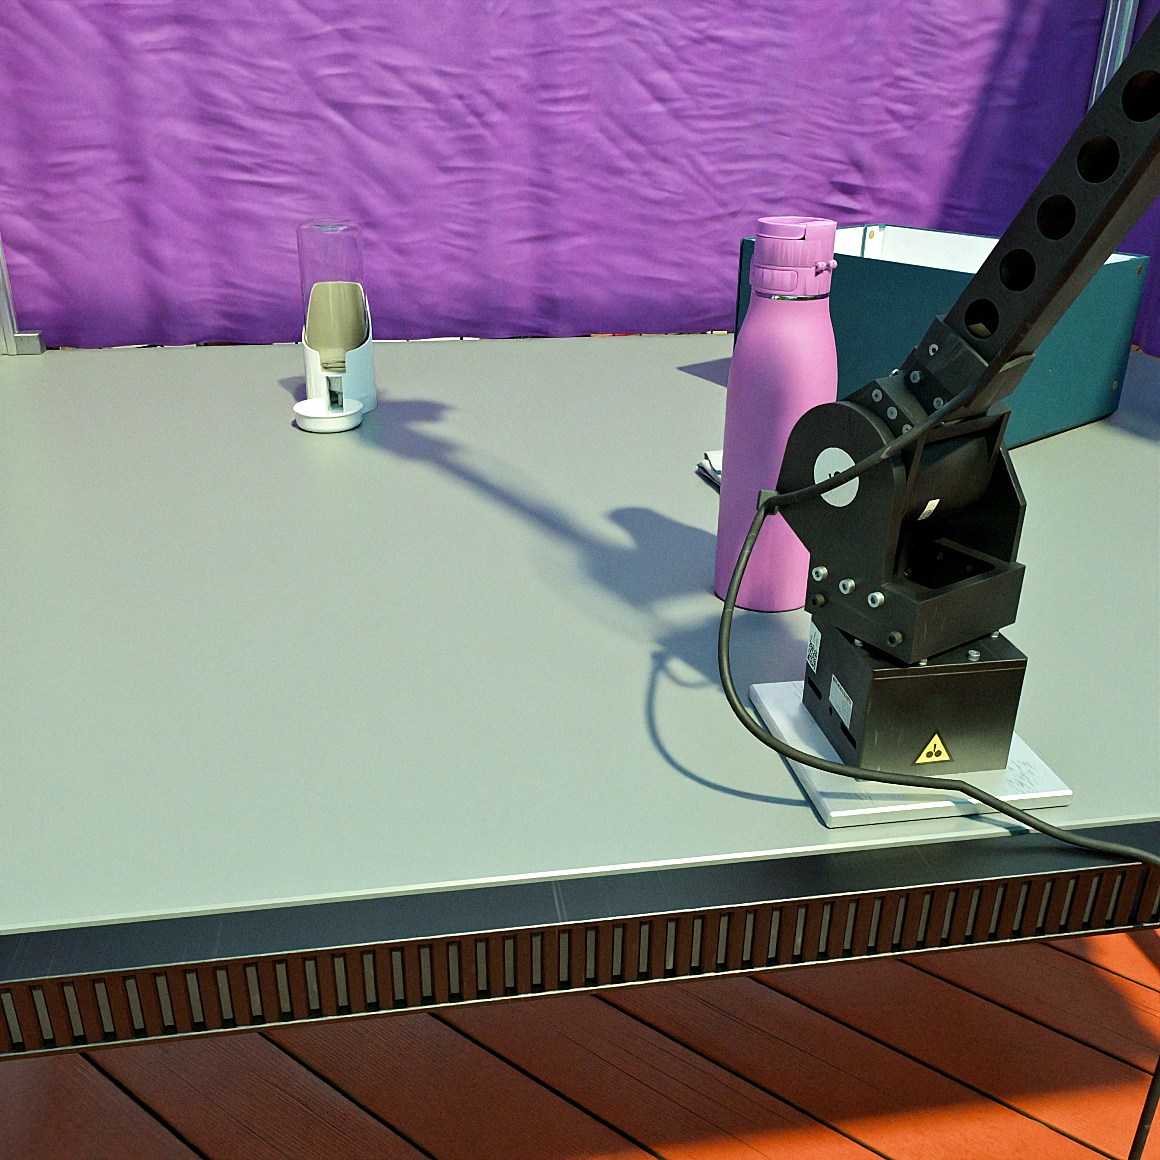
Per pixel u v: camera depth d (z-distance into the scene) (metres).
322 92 1.439
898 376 0.544
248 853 0.536
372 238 1.516
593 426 1.196
